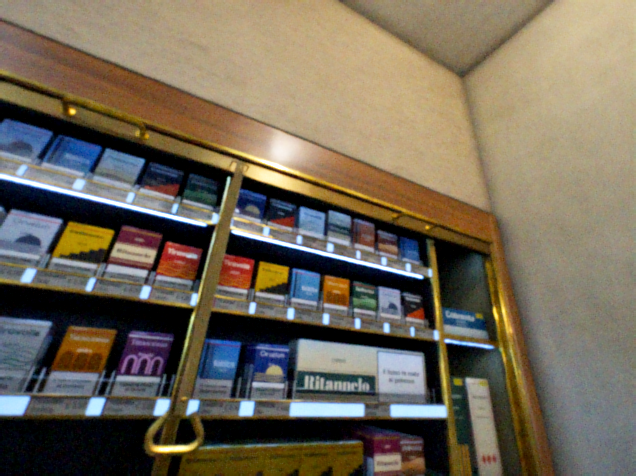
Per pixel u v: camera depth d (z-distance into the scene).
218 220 0.512
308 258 0.649
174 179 0.532
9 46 0.439
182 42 0.613
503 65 1.037
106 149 0.499
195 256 0.499
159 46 0.583
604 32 0.783
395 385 0.579
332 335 0.722
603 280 0.641
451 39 1.064
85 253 0.431
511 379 0.683
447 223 0.758
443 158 0.902
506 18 0.991
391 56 0.998
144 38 0.574
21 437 0.478
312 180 0.607
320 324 0.526
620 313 0.603
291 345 0.549
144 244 0.470
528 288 0.764
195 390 0.429
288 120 0.666
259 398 0.461
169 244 0.487
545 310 0.718
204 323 0.402
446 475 0.545
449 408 0.580
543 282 0.738
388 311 0.636
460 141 0.991
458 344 0.822
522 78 0.956
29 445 0.478
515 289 0.790
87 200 0.470
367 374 0.561
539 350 0.705
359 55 0.907
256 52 0.703
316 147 0.648
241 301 0.481
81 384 0.393
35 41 0.459
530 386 0.666
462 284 0.864
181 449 0.337
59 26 0.505
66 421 0.507
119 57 0.534
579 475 0.588
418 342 0.683
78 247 0.429
